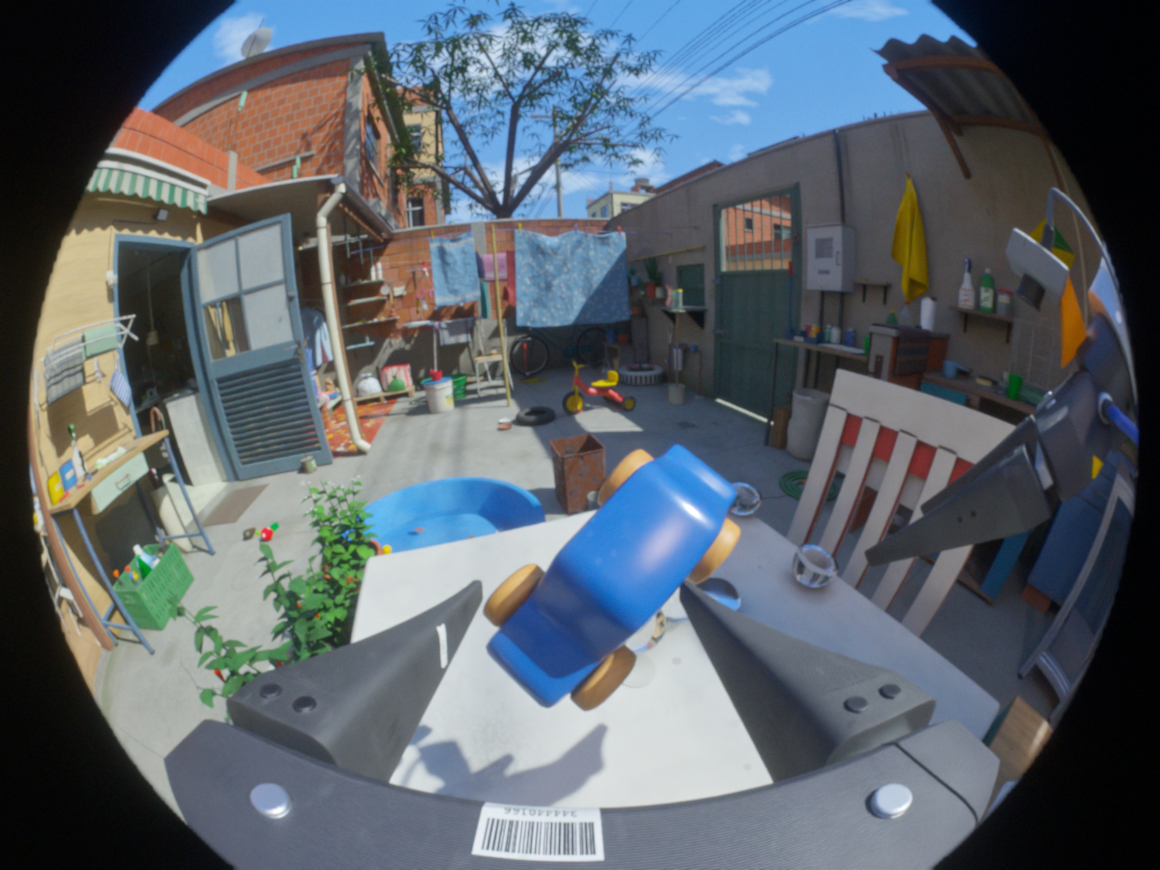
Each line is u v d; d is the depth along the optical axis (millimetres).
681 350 3993
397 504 1767
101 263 687
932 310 1304
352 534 727
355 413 2764
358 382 4822
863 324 1939
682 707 316
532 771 259
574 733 298
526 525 1711
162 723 456
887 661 303
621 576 111
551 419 3329
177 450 3344
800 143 1910
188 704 616
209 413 2171
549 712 322
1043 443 62
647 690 341
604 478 1925
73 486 545
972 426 327
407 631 81
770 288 2681
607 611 109
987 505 84
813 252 2017
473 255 3277
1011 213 774
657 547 115
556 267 3561
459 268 3278
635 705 325
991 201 865
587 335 5728
